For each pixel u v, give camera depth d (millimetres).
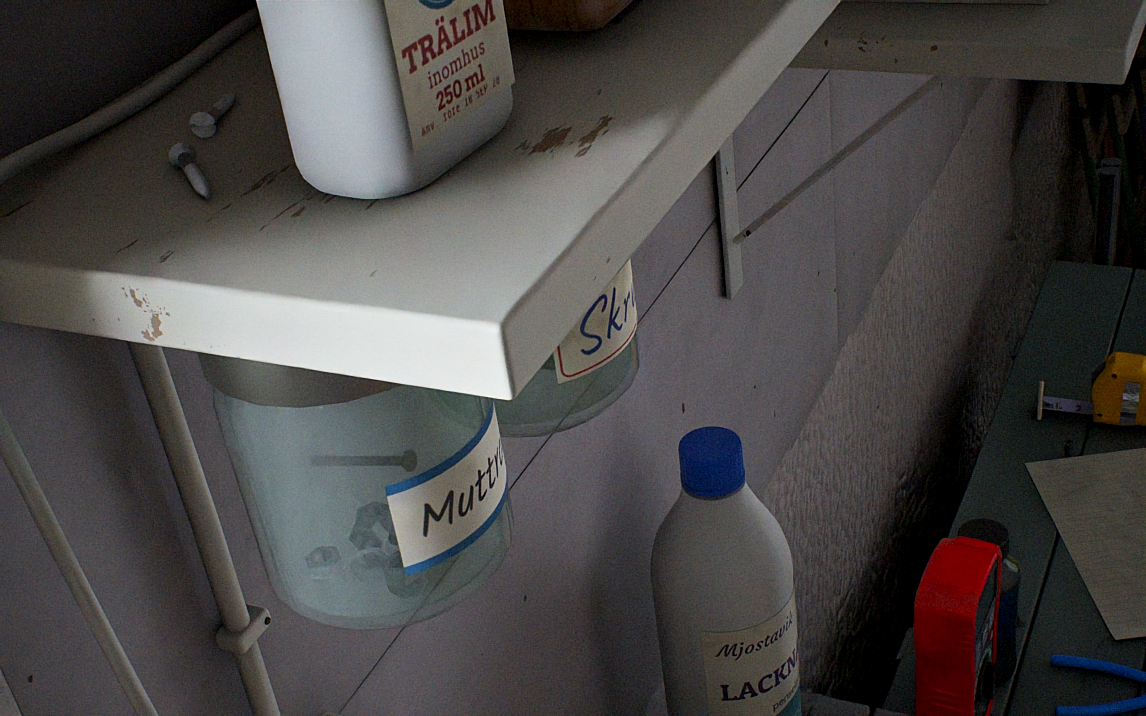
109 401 491
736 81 427
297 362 349
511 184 375
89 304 370
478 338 321
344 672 645
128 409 500
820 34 873
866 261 1372
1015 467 1575
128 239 377
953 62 844
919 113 1485
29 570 468
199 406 533
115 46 472
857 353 1400
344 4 344
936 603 1158
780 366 1166
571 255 343
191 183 396
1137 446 1578
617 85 422
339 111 360
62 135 424
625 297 474
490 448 404
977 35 842
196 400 531
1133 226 2008
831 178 1226
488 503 407
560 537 832
